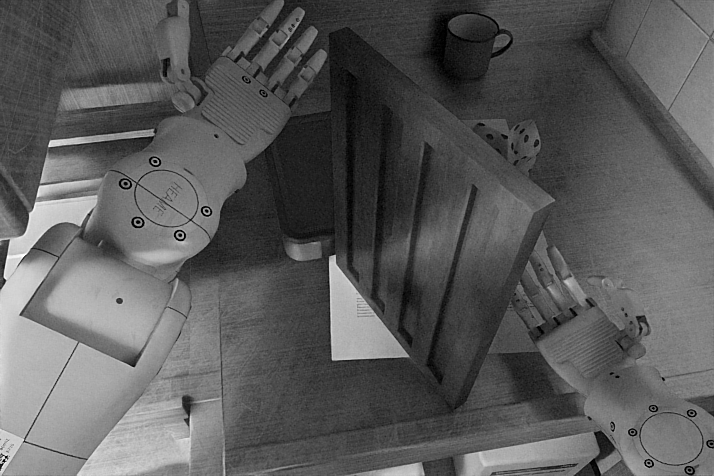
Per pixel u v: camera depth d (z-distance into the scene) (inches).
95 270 13.07
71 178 37.20
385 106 17.68
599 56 40.46
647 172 33.23
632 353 21.17
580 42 41.55
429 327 22.28
